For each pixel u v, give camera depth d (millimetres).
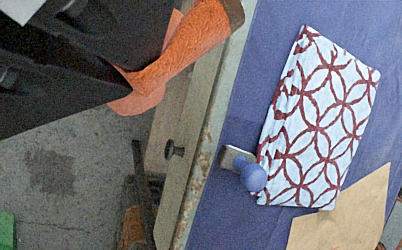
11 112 57
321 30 348
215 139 343
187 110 431
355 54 378
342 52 355
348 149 399
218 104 331
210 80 359
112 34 62
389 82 419
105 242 1190
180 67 99
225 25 99
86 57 77
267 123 347
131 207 906
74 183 1074
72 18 50
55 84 63
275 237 423
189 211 359
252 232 404
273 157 361
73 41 53
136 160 916
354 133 394
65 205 1085
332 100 364
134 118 1085
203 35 95
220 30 99
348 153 402
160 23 72
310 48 327
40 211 1055
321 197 409
